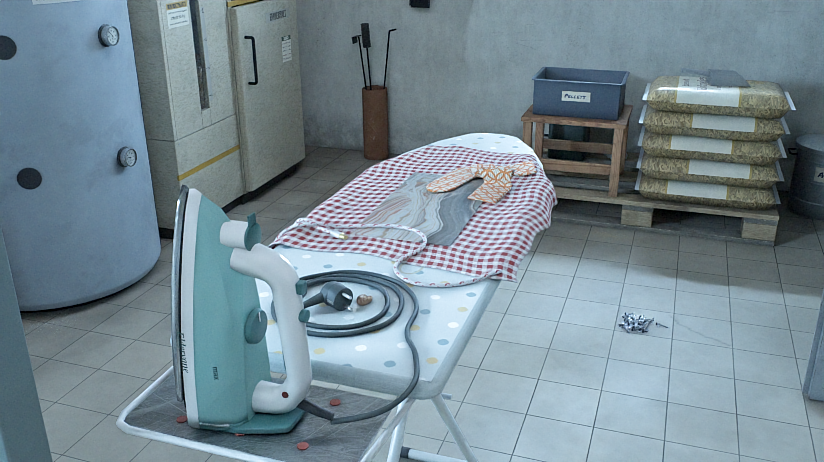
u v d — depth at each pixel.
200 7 3.485
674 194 3.594
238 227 0.858
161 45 3.267
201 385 0.900
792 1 3.877
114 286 3.057
